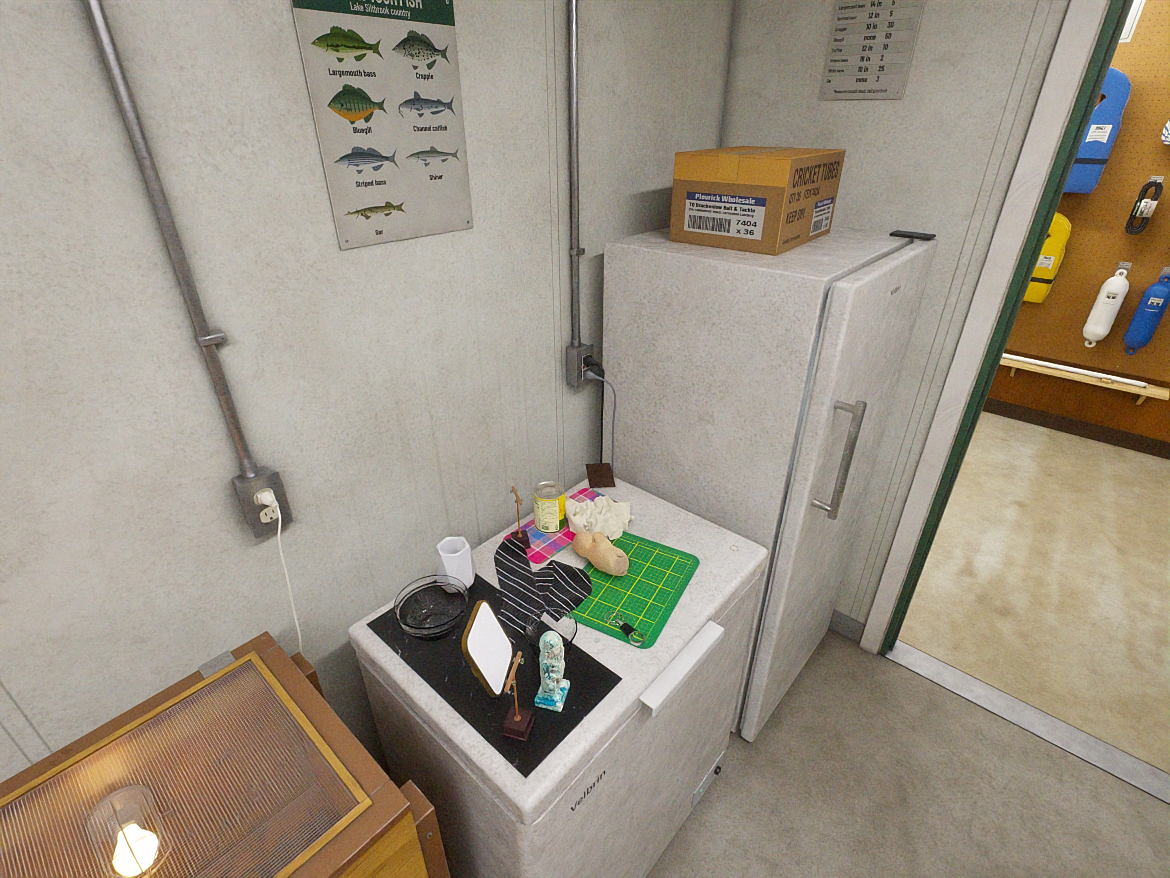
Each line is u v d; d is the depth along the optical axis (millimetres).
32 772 844
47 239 753
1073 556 2591
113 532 917
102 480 884
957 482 3107
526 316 1439
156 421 912
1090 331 3215
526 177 1300
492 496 1561
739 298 1267
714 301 1311
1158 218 2968
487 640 1009
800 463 1317
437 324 1249
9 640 861
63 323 791
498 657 1028
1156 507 2909
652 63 1483
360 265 1078
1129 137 2932
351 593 1310
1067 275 3286
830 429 1298
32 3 679
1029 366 3469
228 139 863
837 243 1431
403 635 1123
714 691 1399
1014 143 1365
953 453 1705
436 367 1284
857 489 1738
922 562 1932
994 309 1498
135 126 764
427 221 1147
